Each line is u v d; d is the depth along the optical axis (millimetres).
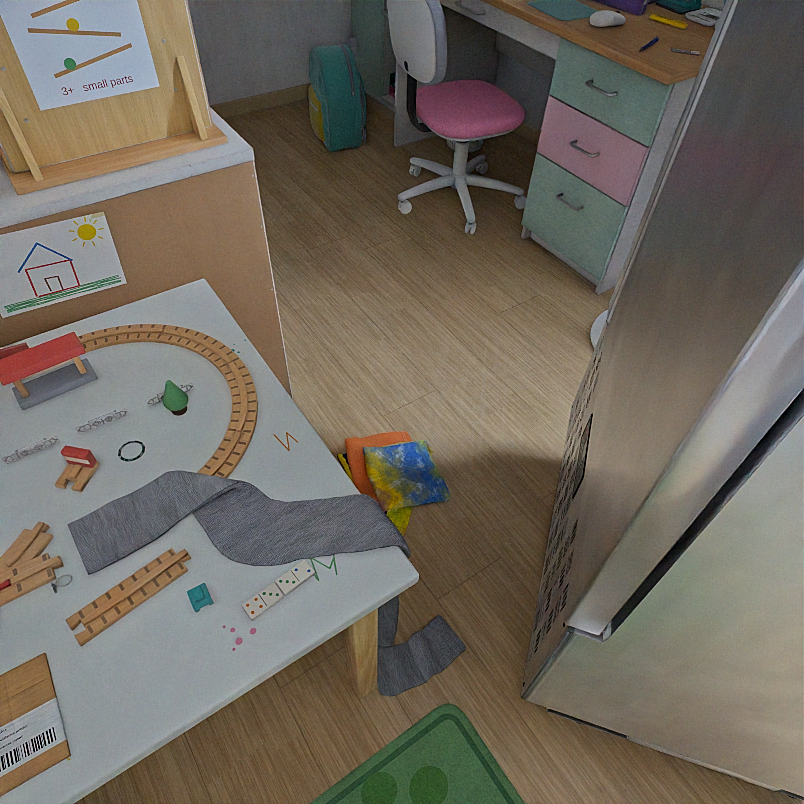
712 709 863
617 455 761
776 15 568
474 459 1621
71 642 716
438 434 1673
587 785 1134
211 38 2641
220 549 795
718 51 809
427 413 1722
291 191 2482
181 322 1090
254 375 1010
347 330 1940
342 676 1246
